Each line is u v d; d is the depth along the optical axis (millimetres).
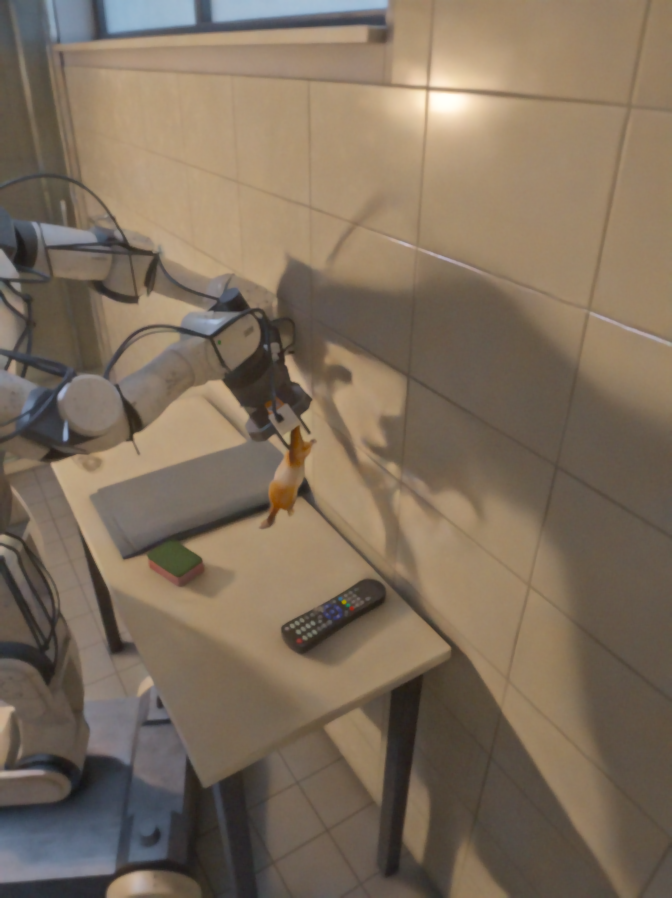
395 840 1423
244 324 960
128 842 1365
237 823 1050
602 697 846
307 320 1256
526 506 874
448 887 1420
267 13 1390
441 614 1133
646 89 579
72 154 2477
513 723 1036
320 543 1329
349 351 1155
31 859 1363
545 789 1009
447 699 1196
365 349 1109
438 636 1121
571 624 860
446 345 924
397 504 1159
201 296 1292
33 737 1350
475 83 746
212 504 1402
